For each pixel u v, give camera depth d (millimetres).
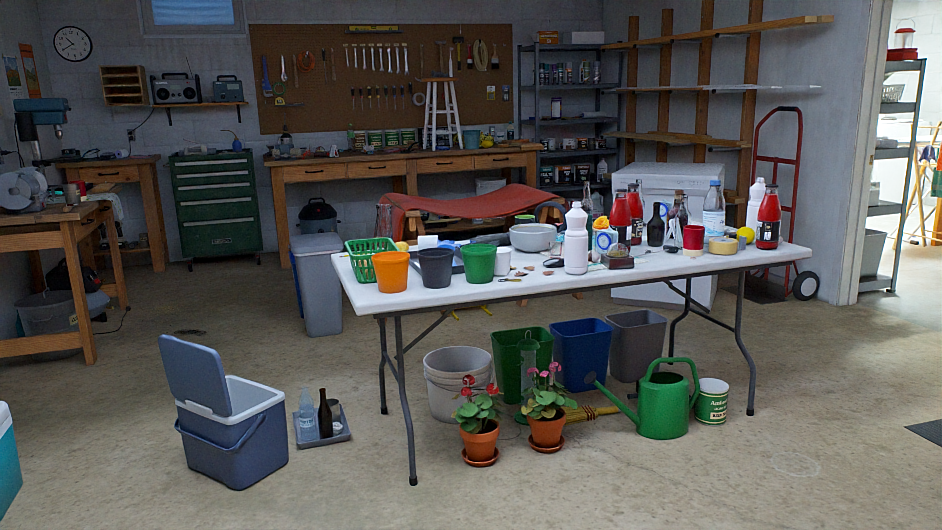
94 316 4235
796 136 4373
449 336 3886
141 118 5554
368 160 5523
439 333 3939
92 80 5383
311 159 5318
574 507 2269
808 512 2204
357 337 3916
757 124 4702
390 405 3051
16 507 2368
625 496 2321
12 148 4325
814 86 4003
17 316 3902
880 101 3924
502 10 6266
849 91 3949
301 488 2428
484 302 2303
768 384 3142
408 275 2447
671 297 4138
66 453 2722
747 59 4606
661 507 2254
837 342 3616
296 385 3293
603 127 6796
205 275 5396
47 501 2398
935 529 2102
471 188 6580
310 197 6125
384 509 2291
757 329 3843
